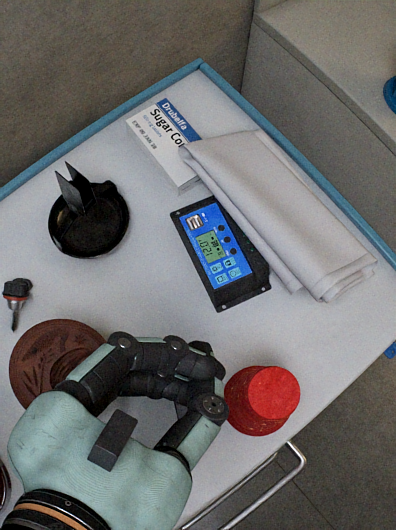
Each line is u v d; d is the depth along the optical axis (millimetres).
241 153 598
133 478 270
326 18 840
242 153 599
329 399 569
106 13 632
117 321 590
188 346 388
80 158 654
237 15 830
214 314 596
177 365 381
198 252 590
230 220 595
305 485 1430
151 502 271
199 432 339
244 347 585
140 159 656
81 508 242
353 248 542
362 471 1444
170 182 632
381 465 1450
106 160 654
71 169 513
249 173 577
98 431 282
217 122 677
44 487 254
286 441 555
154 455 293
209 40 846
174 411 561
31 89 662
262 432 541
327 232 549
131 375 383
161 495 276
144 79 824
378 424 1491
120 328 588
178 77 687
